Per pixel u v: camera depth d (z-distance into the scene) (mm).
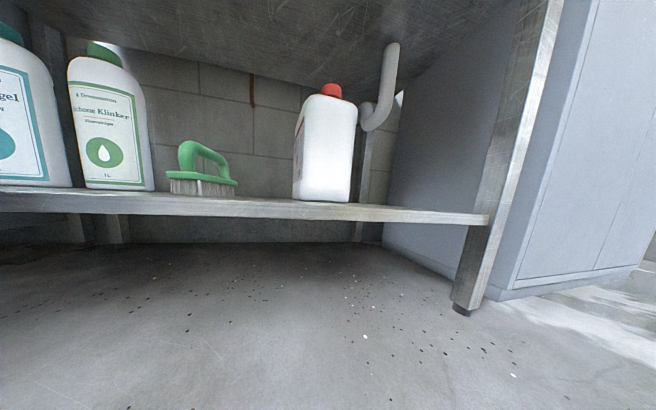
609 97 294
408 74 447
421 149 558
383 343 236
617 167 355
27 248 479
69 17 330
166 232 612
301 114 328
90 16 328
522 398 172
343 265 514
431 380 188
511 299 369
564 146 289
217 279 382
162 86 519
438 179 497
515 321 297
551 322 299
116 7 311
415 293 376
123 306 273
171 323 246
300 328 255
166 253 517
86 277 351
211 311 278
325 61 425
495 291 361
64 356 185
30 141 229
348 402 163
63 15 325
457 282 313
